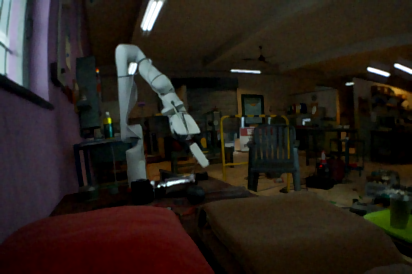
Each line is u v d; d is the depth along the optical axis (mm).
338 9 3847
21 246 351
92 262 313
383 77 9206
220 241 564
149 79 1079
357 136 5636
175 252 350
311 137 8321
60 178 1388
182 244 379
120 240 350
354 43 5768
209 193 1158
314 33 5478
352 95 10826
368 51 5531
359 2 3333
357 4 3437
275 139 2708
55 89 1360
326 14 4200
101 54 6361
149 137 7273
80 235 361
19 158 742
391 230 629
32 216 825
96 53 6184
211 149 5290
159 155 7590
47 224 441
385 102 5680
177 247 362
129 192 1307
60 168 1415
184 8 4189
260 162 2782
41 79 1135
